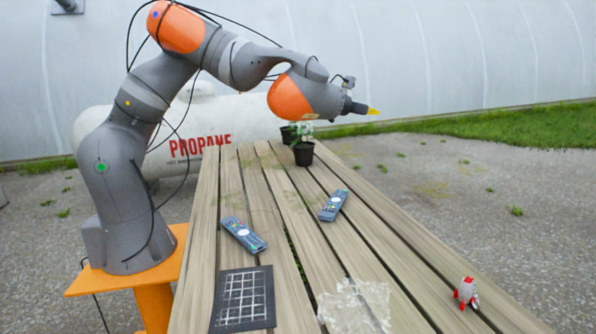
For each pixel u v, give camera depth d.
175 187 3.166
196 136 2.559
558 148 3.654
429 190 2.753
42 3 4.222
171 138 2.517
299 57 0.692
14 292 1.771
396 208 0.941
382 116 5.120
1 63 3.901
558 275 1.653
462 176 3.014
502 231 2.077
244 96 2.798
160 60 0.833
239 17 4.660
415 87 5.135
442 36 5.261
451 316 0.548
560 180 2.797
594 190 2.572
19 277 1.900
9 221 2.640
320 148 1.611
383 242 0.775
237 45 0.729
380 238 0.793
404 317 0.552
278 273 0.685
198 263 0.736
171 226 1.152
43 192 3.243
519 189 2.670
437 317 0.548
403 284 0.633
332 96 0.746
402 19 5.193
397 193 2.732
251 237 0.792
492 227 2.130
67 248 2.182
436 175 3.075
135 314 1.560
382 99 5.036
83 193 3.152
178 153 2.568
